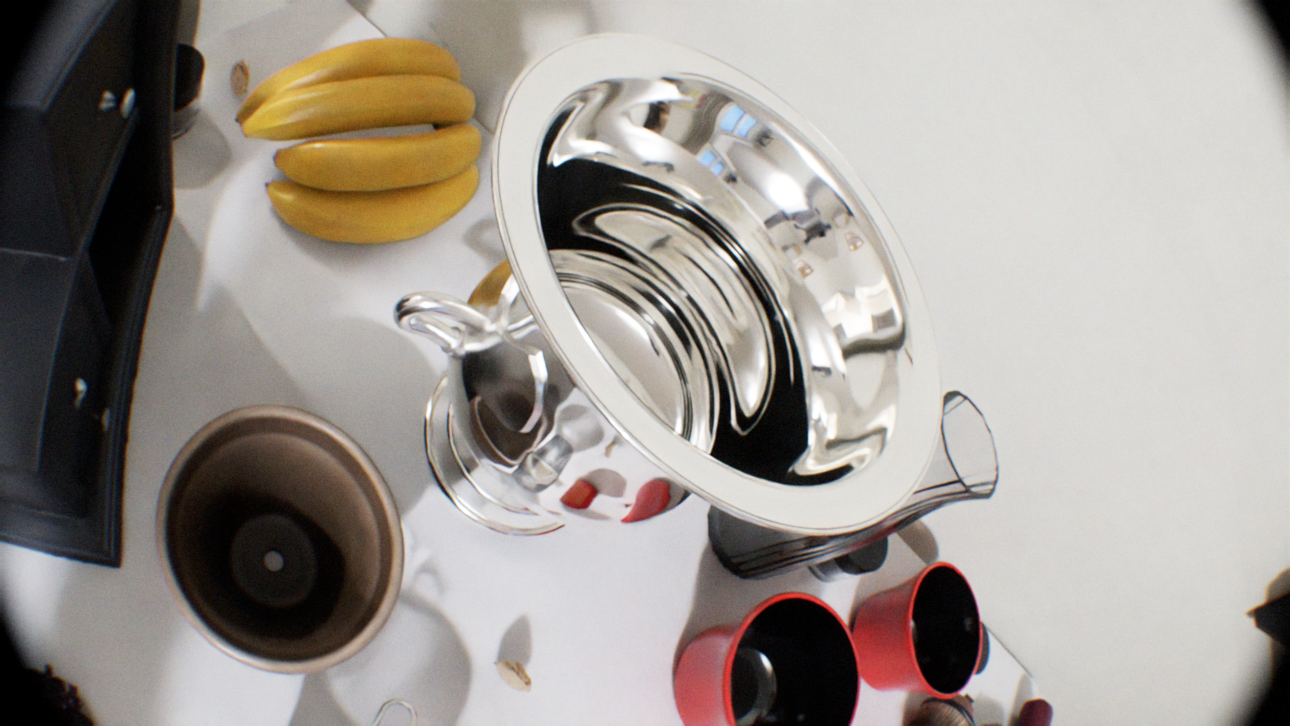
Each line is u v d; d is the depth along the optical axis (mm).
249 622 233
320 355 359
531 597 373
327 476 271
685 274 342
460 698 319
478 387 264
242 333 333
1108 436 434
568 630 376
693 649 393
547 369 236
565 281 365
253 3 554
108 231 275
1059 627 595
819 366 291
